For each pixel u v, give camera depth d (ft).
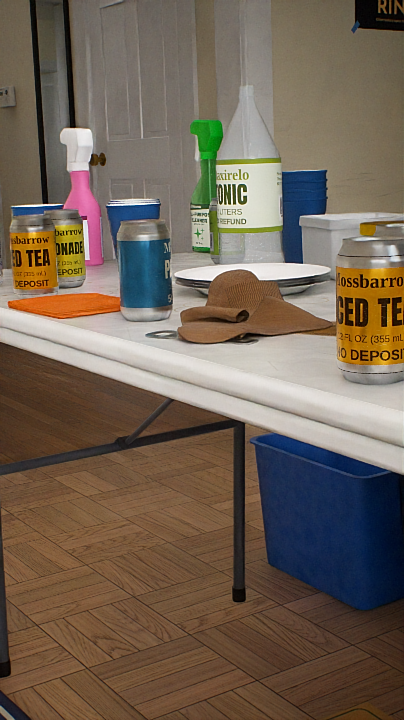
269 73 11.487
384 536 6.941
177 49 13.135
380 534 6.915
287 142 11.836
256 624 6.869
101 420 12.461
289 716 5.727
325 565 7.229
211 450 11.008
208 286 4.713
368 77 12.359
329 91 12.066
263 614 7.016
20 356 16.838
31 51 16.912
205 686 6.086
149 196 14.360
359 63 12.253
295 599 7.235
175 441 11.412
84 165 6.457
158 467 10.467
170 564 7.942
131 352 3.620
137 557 8.107
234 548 7.153
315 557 7.313
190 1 12.751
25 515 9.174
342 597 7.133
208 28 12.610
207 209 6.951
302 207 5.951
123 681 6.179
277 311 3.886
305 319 3.850
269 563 7.840
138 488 9.817
